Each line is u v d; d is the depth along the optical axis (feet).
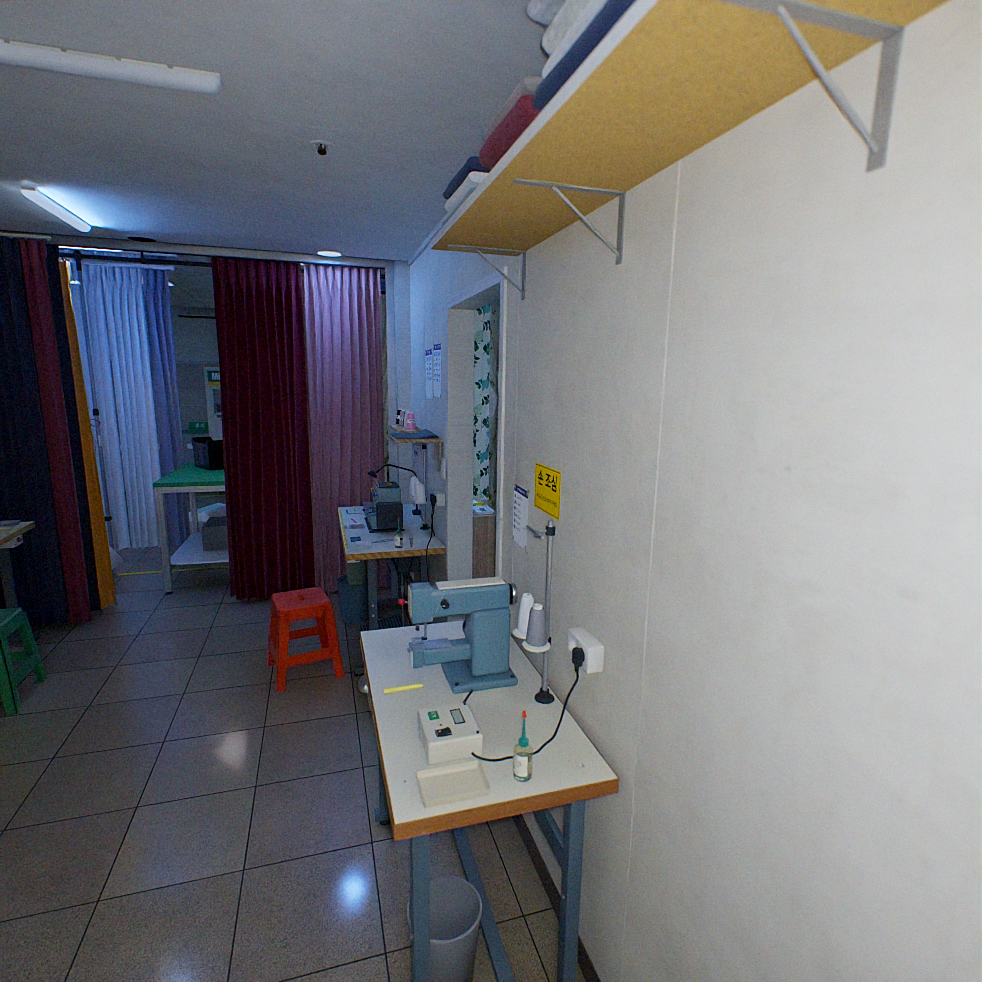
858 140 2.429
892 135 2.287
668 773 3.997
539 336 5.940
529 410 6.307
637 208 4.077
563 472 5.500
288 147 6.803
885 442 2.369
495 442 16.428
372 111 5.845
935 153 2.134
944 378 2.137
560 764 4.712
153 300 17.231
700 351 3.478
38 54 4.740
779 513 2.932
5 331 11.476
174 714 9.625
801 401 2.770
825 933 2.764
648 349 4.017
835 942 2.711
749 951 3.282
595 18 2.727
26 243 11.351
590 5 2.864
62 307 12.272
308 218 9.851
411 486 12.130
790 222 2.789
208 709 9.785
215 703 9.967
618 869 4.763
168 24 4.448
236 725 9.353
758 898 3.194
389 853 6.889
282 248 12.208
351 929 5.933
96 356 17.238
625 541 4.431
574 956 5.086
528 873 6.643
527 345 6.283
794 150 2.748
